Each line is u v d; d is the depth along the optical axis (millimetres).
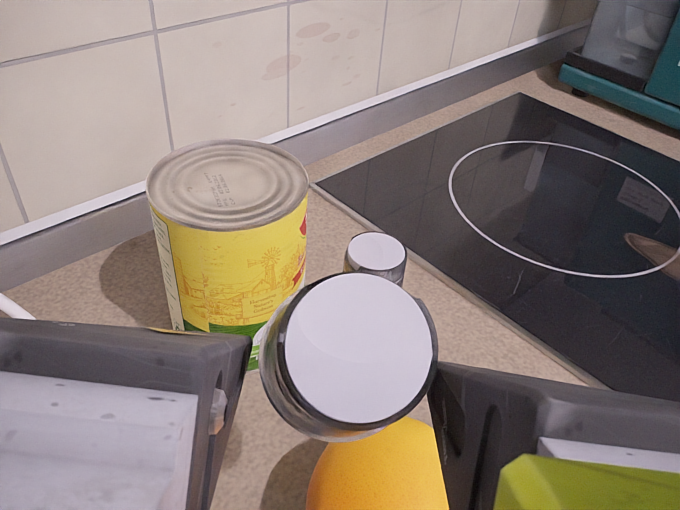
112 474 50
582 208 447
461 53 566
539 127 545
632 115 589
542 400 63
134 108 357
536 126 546
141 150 376
